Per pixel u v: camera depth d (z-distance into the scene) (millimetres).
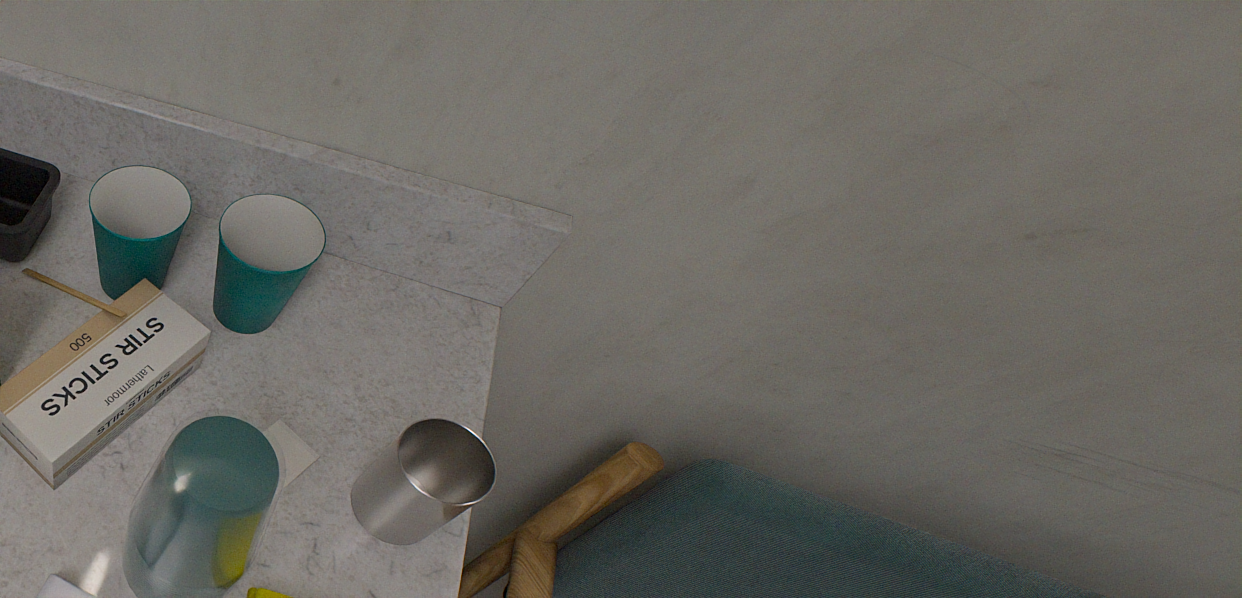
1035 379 461
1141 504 503
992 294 429
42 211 574
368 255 576
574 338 586
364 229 556
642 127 432
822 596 558
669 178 450
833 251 446
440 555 460
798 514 523
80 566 455
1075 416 470
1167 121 336
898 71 361
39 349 542
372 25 447
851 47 361
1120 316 411
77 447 453
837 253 446
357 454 498
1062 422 477
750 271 479
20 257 576
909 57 355
